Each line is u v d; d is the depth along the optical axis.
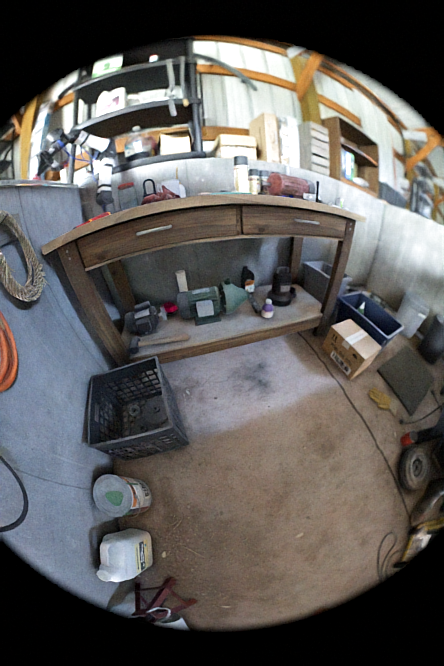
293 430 0.682
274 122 0.534
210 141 0.798
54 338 0.466
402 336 1.018
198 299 0.916
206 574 0.203
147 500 0.439
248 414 0.773
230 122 0.682
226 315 1.047
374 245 1.303
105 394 0.707
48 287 0.448
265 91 0.409
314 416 0.715
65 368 0.500
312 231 0.605
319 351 1.025
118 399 0.797
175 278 1.154
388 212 0.958
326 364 0.941
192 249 1.050
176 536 0.349
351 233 0.645
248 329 0.937
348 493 0.389
